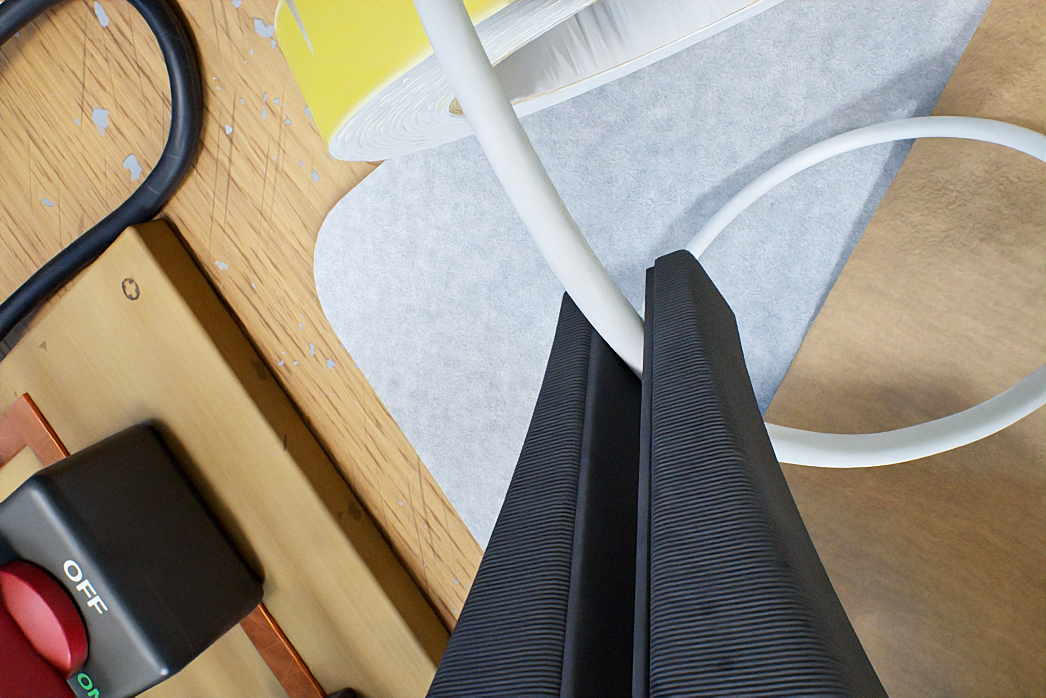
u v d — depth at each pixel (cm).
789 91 19.2
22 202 30.7
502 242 23.2
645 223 21.5
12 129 29.9
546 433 7.9
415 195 23.9
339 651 28.7
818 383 20.8
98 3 26.7
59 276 29.9
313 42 10.9
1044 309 17.5
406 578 28.2
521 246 23.0
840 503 19.8
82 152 28.9
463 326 24.5
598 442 7.7
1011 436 19.3
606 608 7.0
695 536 6.4
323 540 27.5
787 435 9.9
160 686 33.4
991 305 18.0
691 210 20.9
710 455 6.7
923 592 18.2
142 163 27.9
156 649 25.4
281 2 11.3
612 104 20.9
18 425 31.8
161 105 26.9
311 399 28.0
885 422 20.3
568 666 6.4
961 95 17.4
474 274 23.9
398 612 27.3
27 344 30.6
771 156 19.8
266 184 26.2
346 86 10.7
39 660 25.5
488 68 7.5
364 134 12.6
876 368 20.1
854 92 18.7
